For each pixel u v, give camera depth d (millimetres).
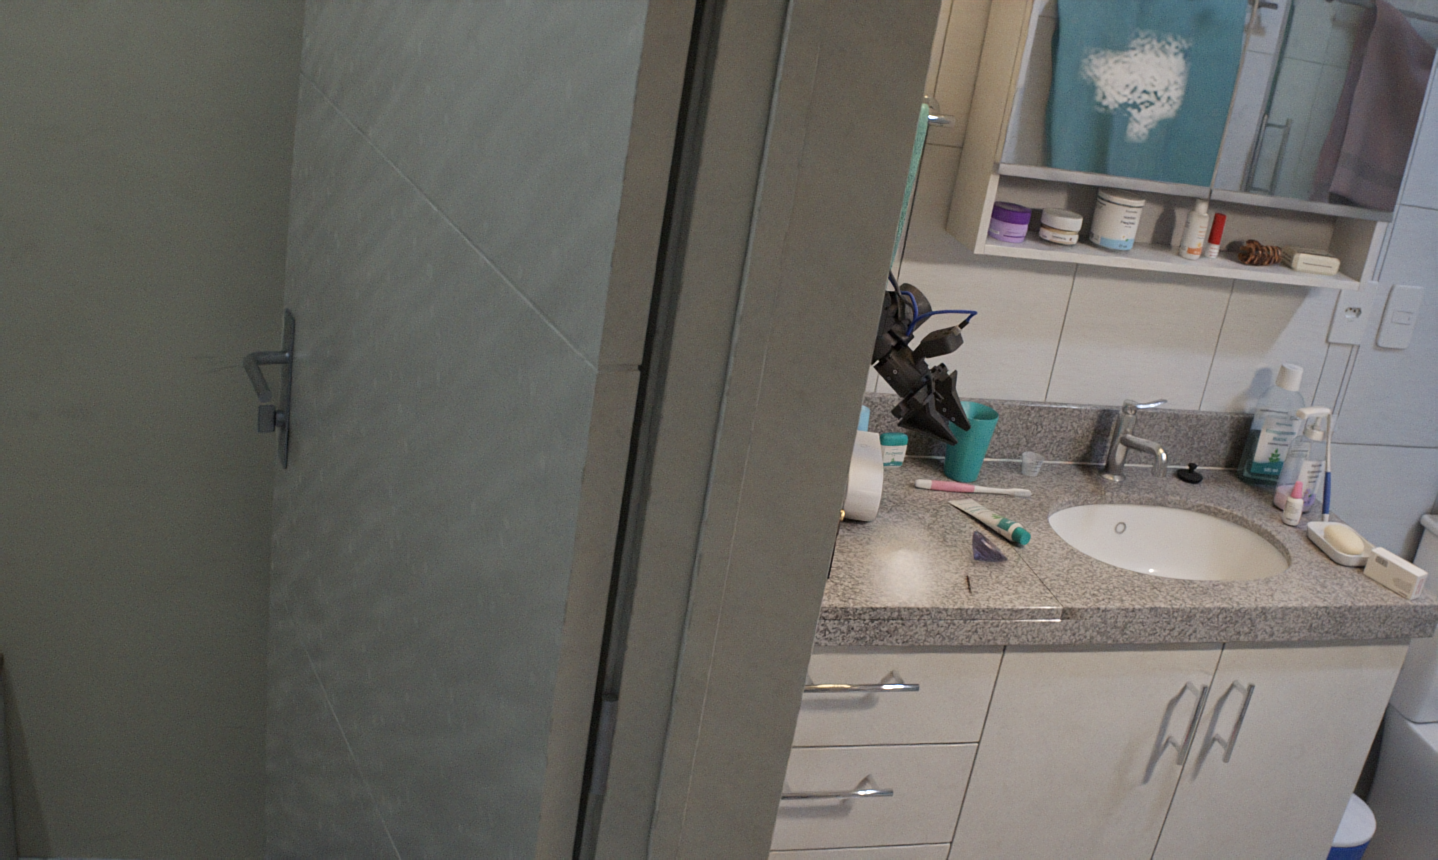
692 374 1146
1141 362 2600
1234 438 2687
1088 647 2196
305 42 1886
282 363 2003
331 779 1920
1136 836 2379
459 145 1372
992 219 2345
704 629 1224
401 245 1539
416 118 1483
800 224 1119
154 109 2041
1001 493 2445
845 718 2137
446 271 1416
